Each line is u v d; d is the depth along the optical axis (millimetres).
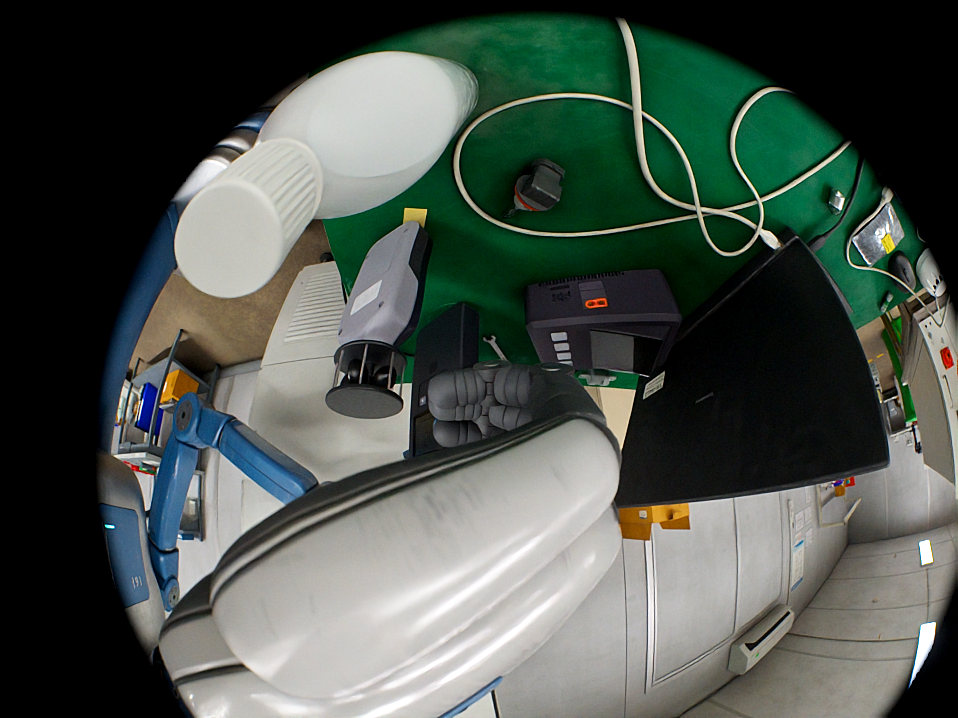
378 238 159
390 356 140
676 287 250
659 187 131
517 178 131
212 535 802
